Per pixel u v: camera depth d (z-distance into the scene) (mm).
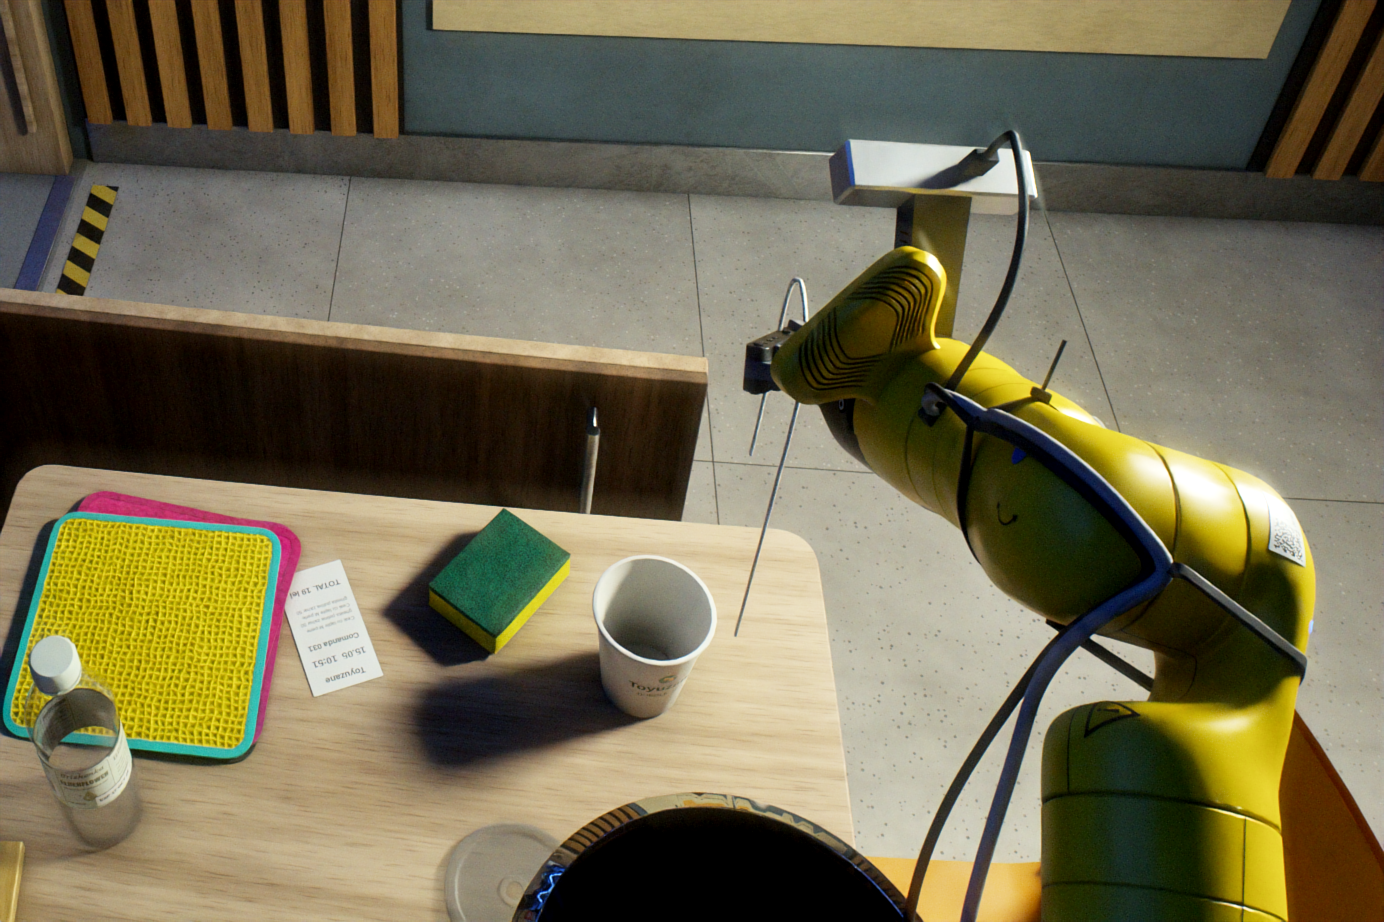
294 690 1131
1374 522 1898
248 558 1219
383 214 2562
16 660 1163
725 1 2265
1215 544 458
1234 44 2147
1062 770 443
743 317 2304
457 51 2433
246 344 1336
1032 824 1651
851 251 2390
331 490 1454
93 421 1465
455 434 1355
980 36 2221
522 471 1370
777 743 1059
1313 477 1965
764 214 2475
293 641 1165
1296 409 2055
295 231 2549
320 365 1333
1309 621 448
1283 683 436
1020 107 2302
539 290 2390
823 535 1986
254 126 2590
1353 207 2296
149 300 2453
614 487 1357
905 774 1716
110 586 1209
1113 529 458
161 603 1192
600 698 1102
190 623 1176
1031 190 663
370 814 1049
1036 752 1717
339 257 2491
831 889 751
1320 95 2160
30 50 2533
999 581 496
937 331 669
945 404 592
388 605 1182
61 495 1296
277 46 2487
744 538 1197
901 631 1862
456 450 1370
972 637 1844
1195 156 2300
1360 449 1990
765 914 807
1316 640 1781
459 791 1056
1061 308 2250
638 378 1254
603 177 2541
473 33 2404
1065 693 1771
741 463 2092
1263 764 423
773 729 1068
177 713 1115
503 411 1320
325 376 1341
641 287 2374
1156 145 2300
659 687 1043
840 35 2266
